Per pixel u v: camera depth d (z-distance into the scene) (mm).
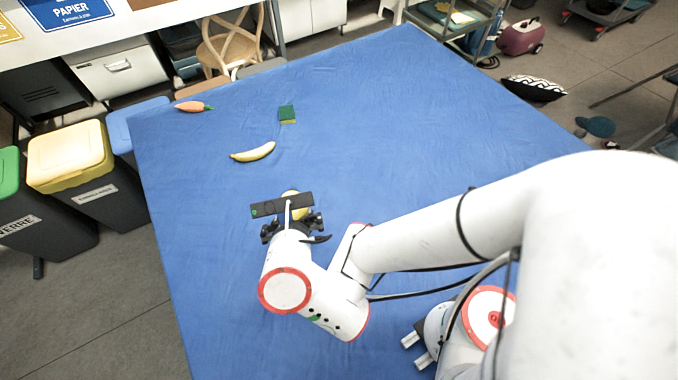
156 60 2201
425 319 697
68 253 1615
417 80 1254
